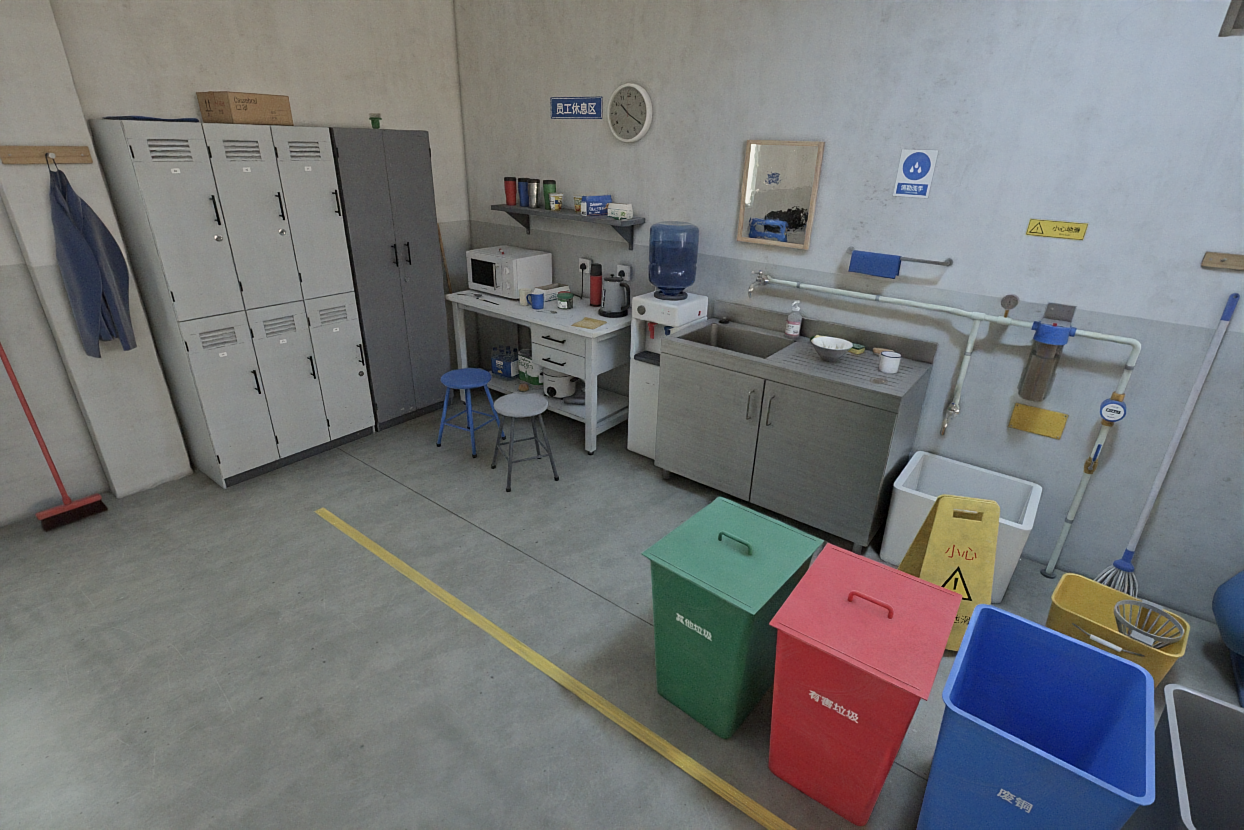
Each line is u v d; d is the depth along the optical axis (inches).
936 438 117.90
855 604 67.40
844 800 68.16
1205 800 59.48
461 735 77.70
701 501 129.85
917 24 99.23
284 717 79.38
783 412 112.08
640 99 132.75
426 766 73.77
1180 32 81.85
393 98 152.29
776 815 69.54
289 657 88.42
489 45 155.04
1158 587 103.24
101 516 118.91
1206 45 80.79
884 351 109.59
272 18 127.28
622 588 103.99
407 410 159.80
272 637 91.81
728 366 116.30
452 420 163.23
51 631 91.70
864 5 102.89
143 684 83.46
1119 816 49.55
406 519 120.81
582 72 140.75
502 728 78.78
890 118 105.75
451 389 169.65
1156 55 83.88
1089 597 95.17
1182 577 100.73
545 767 74.07
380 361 149.50
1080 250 95.53
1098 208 92.64
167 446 129.20
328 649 89.99
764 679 81.44
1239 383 89.13
